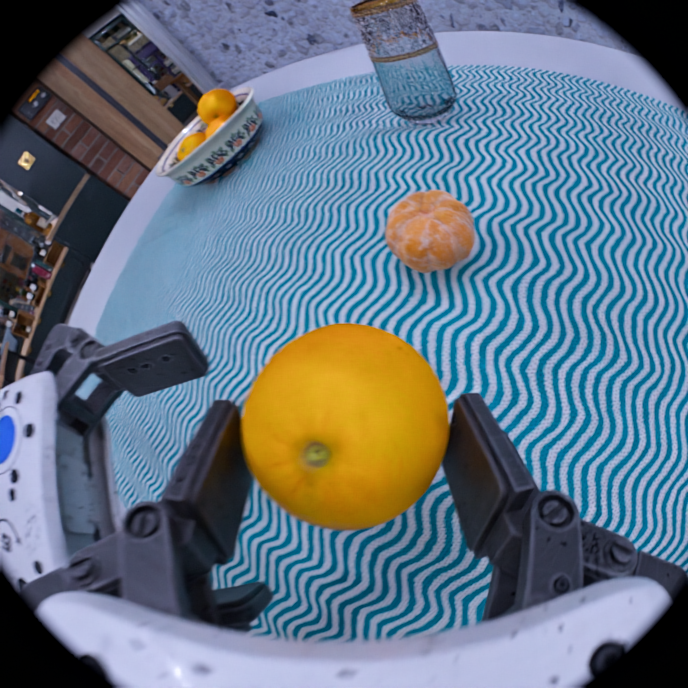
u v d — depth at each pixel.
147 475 0.270
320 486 0.065
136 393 0.110
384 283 0.223
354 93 0.346
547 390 0.155
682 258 0.126
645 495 0.106
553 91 0.214
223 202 0.367
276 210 0.307
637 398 0.127
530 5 0.211
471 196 0.216
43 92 0.578
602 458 0.128
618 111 0.172
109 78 0.865
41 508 0.054
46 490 0.059
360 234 0.247
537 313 0.170
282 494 0.069
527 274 0.180
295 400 0.069
